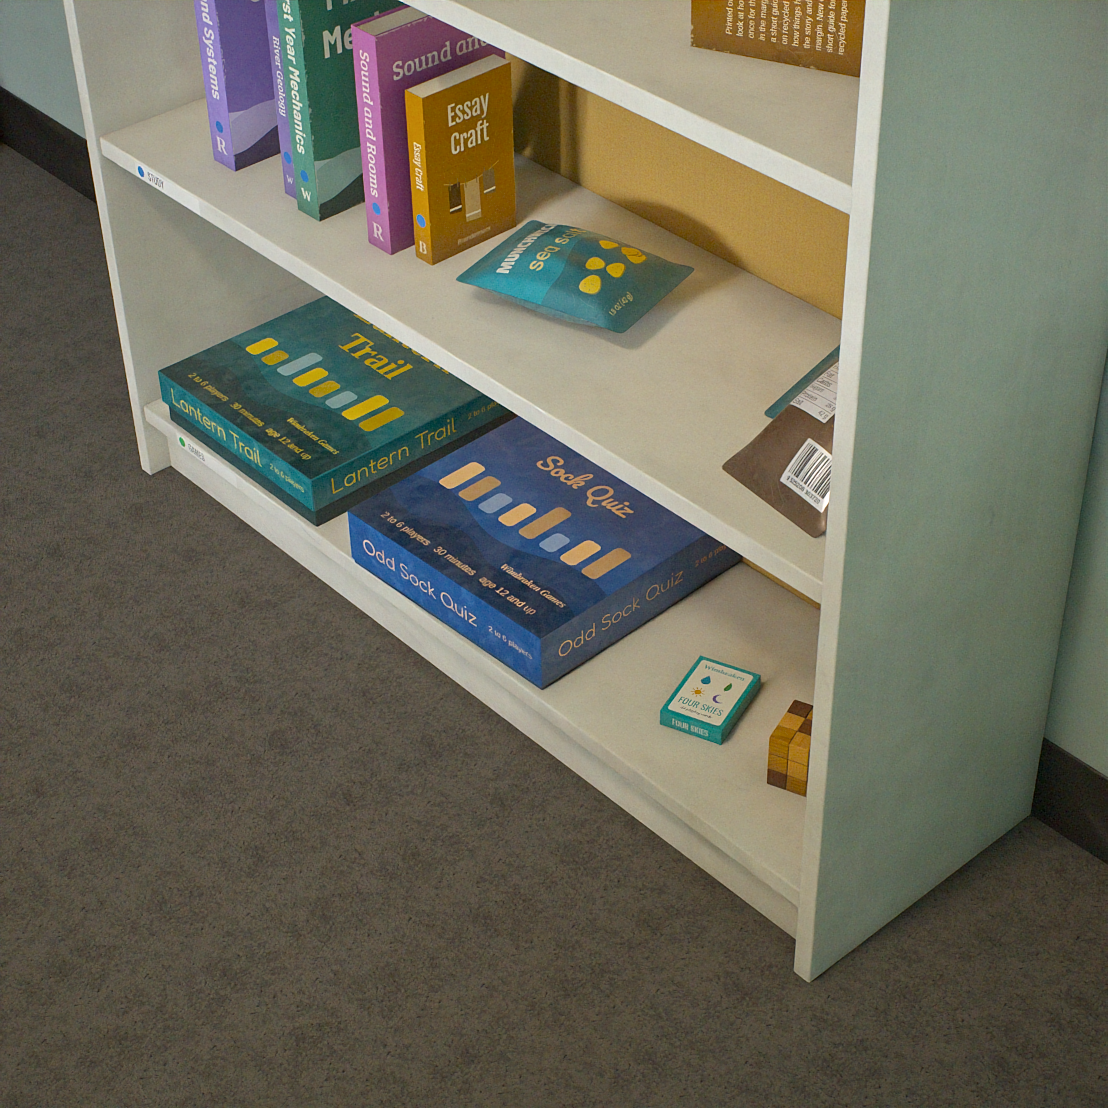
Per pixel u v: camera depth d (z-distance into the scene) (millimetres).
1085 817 2063
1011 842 2095
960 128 1498
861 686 1770
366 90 2024
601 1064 1894
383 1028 1931
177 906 2052
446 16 1756
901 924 2015
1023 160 1571
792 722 2002
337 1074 1891
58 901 2060
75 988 1975
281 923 2032
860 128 1446
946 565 1774
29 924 2038
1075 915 2019
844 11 1591
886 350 1564
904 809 1929
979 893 2044
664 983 1965
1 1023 1944
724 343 1979
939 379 1632
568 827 2124
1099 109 1610
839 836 1867
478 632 2170
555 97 2192
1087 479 1876
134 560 2475
